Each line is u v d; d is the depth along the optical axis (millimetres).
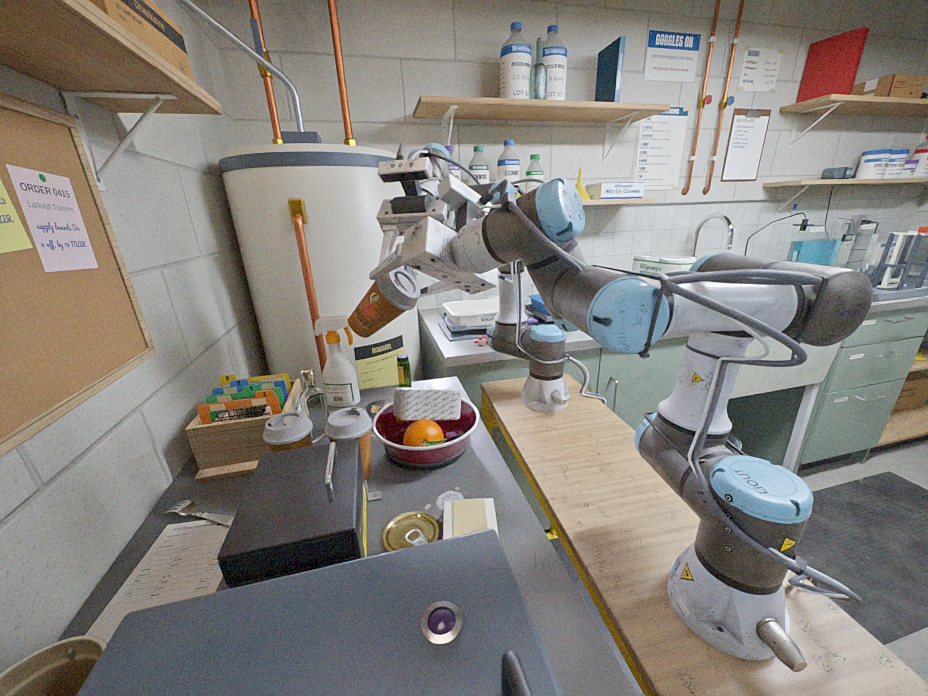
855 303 334
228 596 311
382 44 1311
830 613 470
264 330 1117
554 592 455
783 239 2033
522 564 492
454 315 1218
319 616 293
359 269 1031
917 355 1925
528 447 822
